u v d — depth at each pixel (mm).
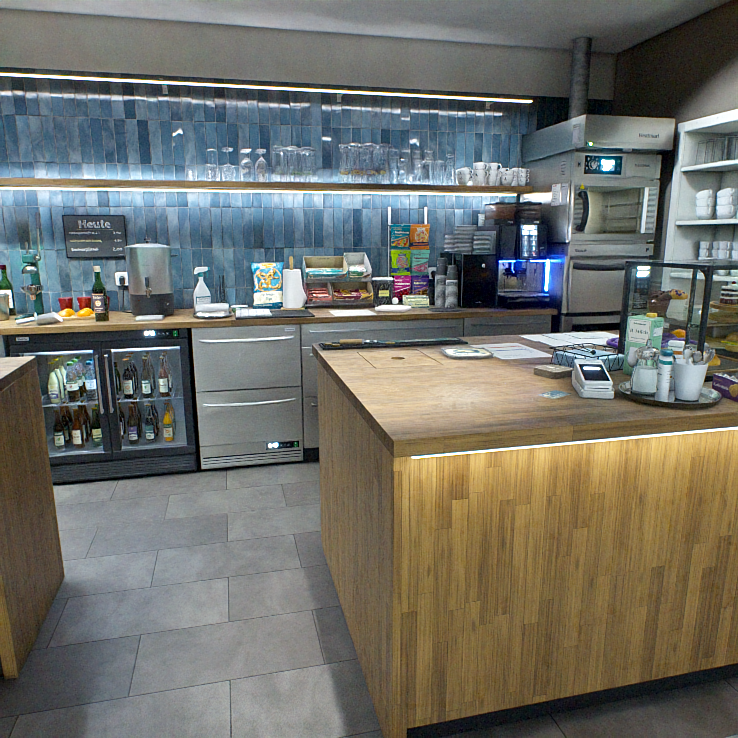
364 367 2028
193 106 3655
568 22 3588
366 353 2274
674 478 1589
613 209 4065
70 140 3541
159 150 3664
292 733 1673
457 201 4171
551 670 1634
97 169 3608
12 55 3383
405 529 1433
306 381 3548
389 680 1549
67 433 3495
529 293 3921
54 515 2359
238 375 3446
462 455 1425
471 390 1719
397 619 1482
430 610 1499
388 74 3880
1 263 3597
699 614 1718
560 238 3748
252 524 2894
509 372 1945
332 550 2380
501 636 1569
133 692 1825
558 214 3755
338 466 2130
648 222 3751
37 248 3369
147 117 3612
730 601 1736
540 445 1406
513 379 1850
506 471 1463
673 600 1683
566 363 2004
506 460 1457
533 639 1596
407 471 1400
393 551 1438
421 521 1438
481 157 4143
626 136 3509
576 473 1513
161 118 3629
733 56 3265
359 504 1801
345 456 1984
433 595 1492
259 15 3458
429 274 4226
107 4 3284
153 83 3578
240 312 3538
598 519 1560
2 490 1850
